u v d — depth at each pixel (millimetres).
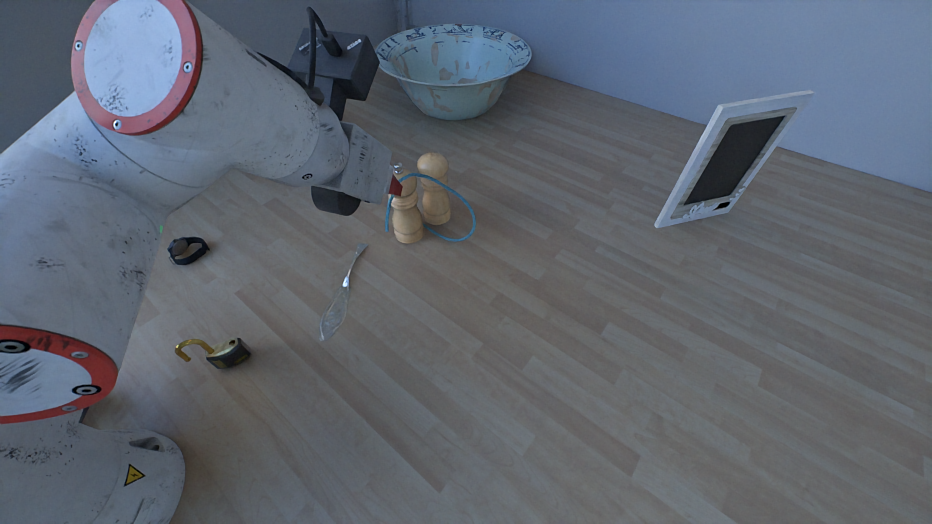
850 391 464
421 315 537
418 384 469
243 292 564
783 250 622
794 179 752
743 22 744
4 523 259
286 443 423
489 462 411
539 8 975
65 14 690
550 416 443
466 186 736
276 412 446
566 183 743
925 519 378
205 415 444
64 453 296
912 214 682
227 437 428
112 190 209
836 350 501
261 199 709
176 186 231
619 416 443
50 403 177
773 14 711
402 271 592
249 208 692
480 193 722
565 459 413
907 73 652
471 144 838
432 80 1013
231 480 399
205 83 187
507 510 381
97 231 189
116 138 202
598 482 398
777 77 761
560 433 431
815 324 528
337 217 676
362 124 896
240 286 572
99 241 188
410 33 966
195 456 415
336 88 327
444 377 475
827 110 744
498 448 420
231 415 444
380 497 389
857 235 646
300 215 679
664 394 461
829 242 635
